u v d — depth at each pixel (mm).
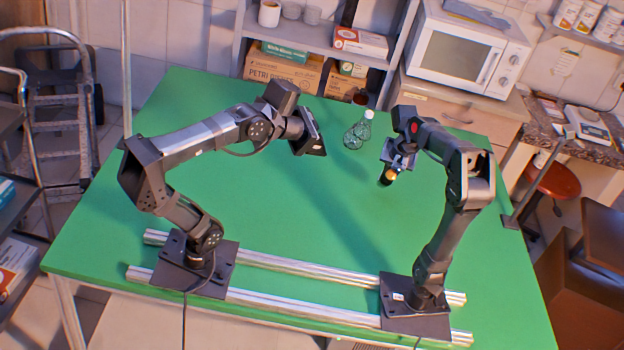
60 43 2623
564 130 1346
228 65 2722
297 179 1552
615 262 1820
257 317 1150
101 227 1235
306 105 1911
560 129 2255
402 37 2098
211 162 1528
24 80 1413
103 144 2682
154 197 865
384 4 2392
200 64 2738
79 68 2681
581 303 1971
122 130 2813
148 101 1714
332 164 1650
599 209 2088
